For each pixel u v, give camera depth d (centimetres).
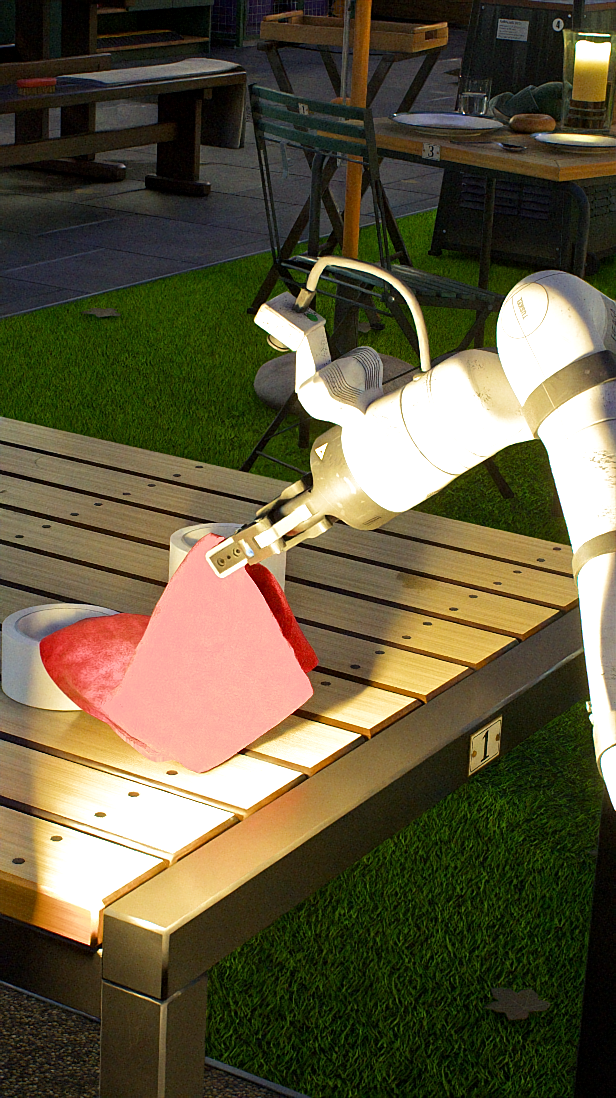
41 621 167.9
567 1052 260.5
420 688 169.3
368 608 186.1
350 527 207.0
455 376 139.4
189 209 796.8
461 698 167.7
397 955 282.8
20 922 137.9
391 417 142.4
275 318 144.8
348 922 290.3
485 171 456.4
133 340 597.3
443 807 325.0
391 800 153.8
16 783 149.5
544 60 700.8
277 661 155.7
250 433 516.7
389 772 154.1
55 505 209.1
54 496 211.8
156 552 197.5
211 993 271.5
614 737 117.2
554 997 273.9
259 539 146.6
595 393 130.3
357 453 143.7
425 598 189.0
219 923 136.1
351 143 428.7
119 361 576.0
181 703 153.8
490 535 206.7
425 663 174.4
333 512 146.0
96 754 154.8
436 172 909.2
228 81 821.6
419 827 319.0
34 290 651.8
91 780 150.6
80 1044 257.0
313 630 180.3
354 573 194.4
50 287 657.0
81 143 774.0
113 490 214.6
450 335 622.5
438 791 160.3
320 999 271.4
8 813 145.1
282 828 144.8
